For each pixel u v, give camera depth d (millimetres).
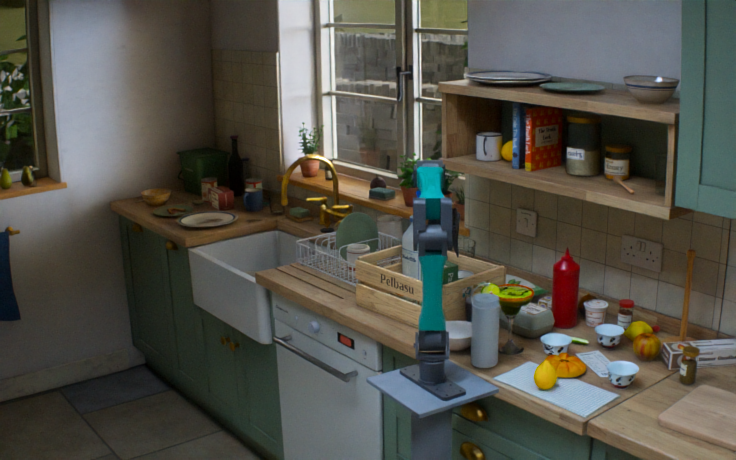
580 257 2645
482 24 2811
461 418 2343
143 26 4064
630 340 2372
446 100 2624
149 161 4241
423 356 2076
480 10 2805
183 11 4180
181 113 4298
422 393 2062
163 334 3985
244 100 4121
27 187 3875
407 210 3303
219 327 3466
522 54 2698
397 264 2785
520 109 2458
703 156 1893
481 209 2964
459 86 2549
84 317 4177
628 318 2403
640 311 2479
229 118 4272
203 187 4047
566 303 2455
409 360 2486
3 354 3929
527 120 2437
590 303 2491
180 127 4310
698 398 1958
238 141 4239
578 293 2666
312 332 2805
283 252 3729
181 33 4201
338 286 2902
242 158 4074
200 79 4324
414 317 2511
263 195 4118
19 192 3818
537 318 2397
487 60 2826
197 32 4255
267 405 3276
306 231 3562
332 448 2899
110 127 4072
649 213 2086
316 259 3124
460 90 2548
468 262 2671
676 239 2343
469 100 2684
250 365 3324
